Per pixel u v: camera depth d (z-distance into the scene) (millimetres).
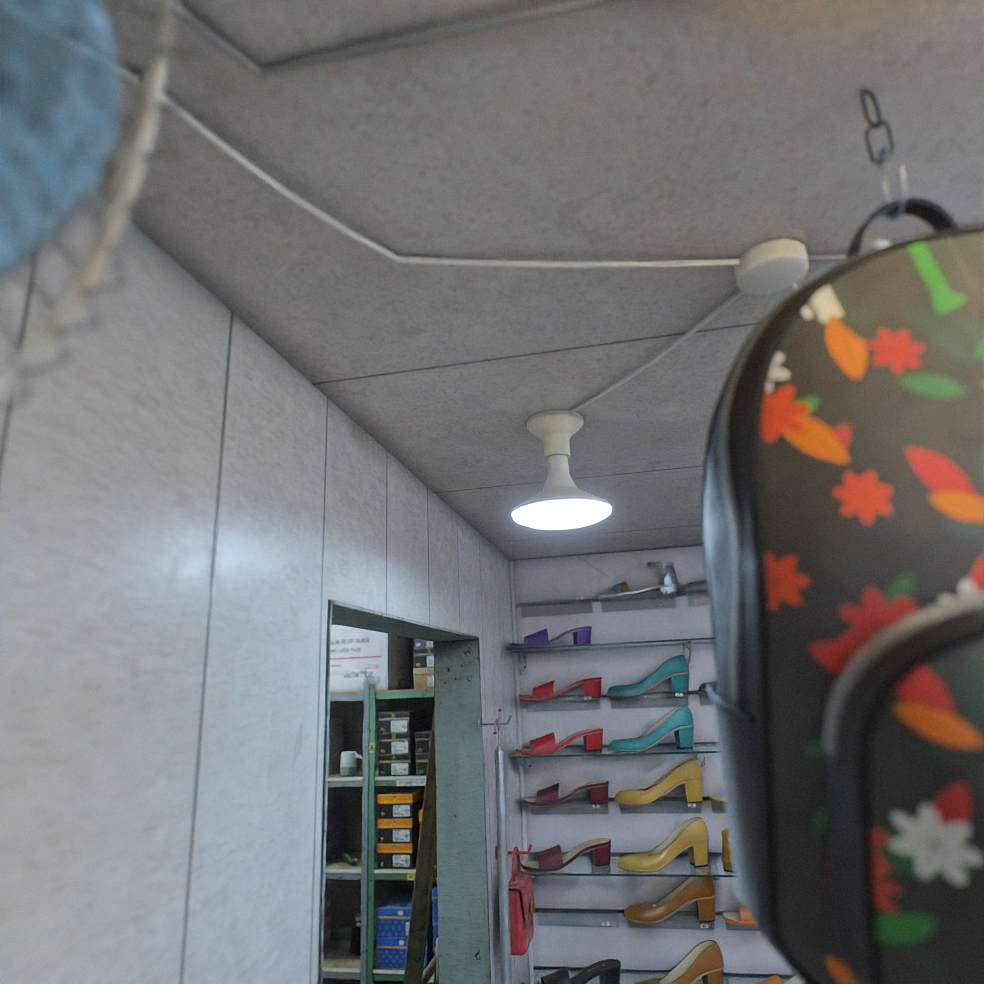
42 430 503
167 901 582
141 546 593
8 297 485
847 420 373
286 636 823
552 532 1987
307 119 518
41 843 468
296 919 782
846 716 327
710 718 2130
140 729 570
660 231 666
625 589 2207
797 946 373
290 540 856
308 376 939
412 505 1364
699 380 1007
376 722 4110
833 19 457
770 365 413
